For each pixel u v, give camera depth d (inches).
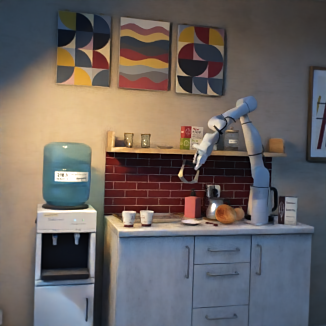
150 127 113.67
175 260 94.93
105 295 105.72
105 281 106.33
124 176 111.85
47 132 106.96
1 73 103.91
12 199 105.20
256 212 103.58
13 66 104.58
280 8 122.63
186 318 95.89
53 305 92.65
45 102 106.68
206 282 96.92
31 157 106.12
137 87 111.64
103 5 109.81
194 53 115.41
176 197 115.60
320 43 126.21
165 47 113.32
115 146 111.40
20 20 104.76
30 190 106.23
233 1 118.90
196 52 115.55
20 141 105.38
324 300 128.50
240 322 99.29
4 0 103.72
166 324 94.72
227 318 96.64
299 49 124.48
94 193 110.28
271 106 122.59
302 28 124.58
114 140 103.78
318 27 125.92
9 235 105.20
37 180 106.60
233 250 96.66
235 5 119.08
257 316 100.38
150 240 93.37
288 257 102.12
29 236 106.41
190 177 116.50
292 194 124.94
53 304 92.64
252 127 104.36
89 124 109.57
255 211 103.73
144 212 94.46
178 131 115.67
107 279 103.48
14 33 104.47
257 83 121.31
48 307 92.39
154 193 114.02
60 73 106.59
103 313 107.98
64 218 92.84
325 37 126.60
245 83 120.37
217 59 117.13
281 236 101.52
